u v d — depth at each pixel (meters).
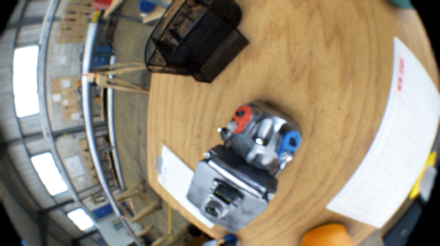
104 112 3.561
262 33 0.211
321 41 0.156
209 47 0.275
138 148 2.316
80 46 2.031
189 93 0.329
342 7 0.104
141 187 2.778
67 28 1.351
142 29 1.744
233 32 0.237
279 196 0.243
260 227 0.279
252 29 0.219
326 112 0.177
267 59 0.219
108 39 2.714
